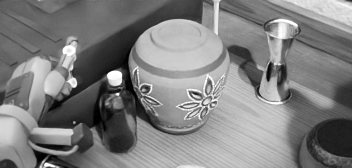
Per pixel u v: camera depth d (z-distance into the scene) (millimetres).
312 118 664
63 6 651
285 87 681
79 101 611
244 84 720
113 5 653
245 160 607
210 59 572
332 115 668
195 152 617
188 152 617
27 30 608
